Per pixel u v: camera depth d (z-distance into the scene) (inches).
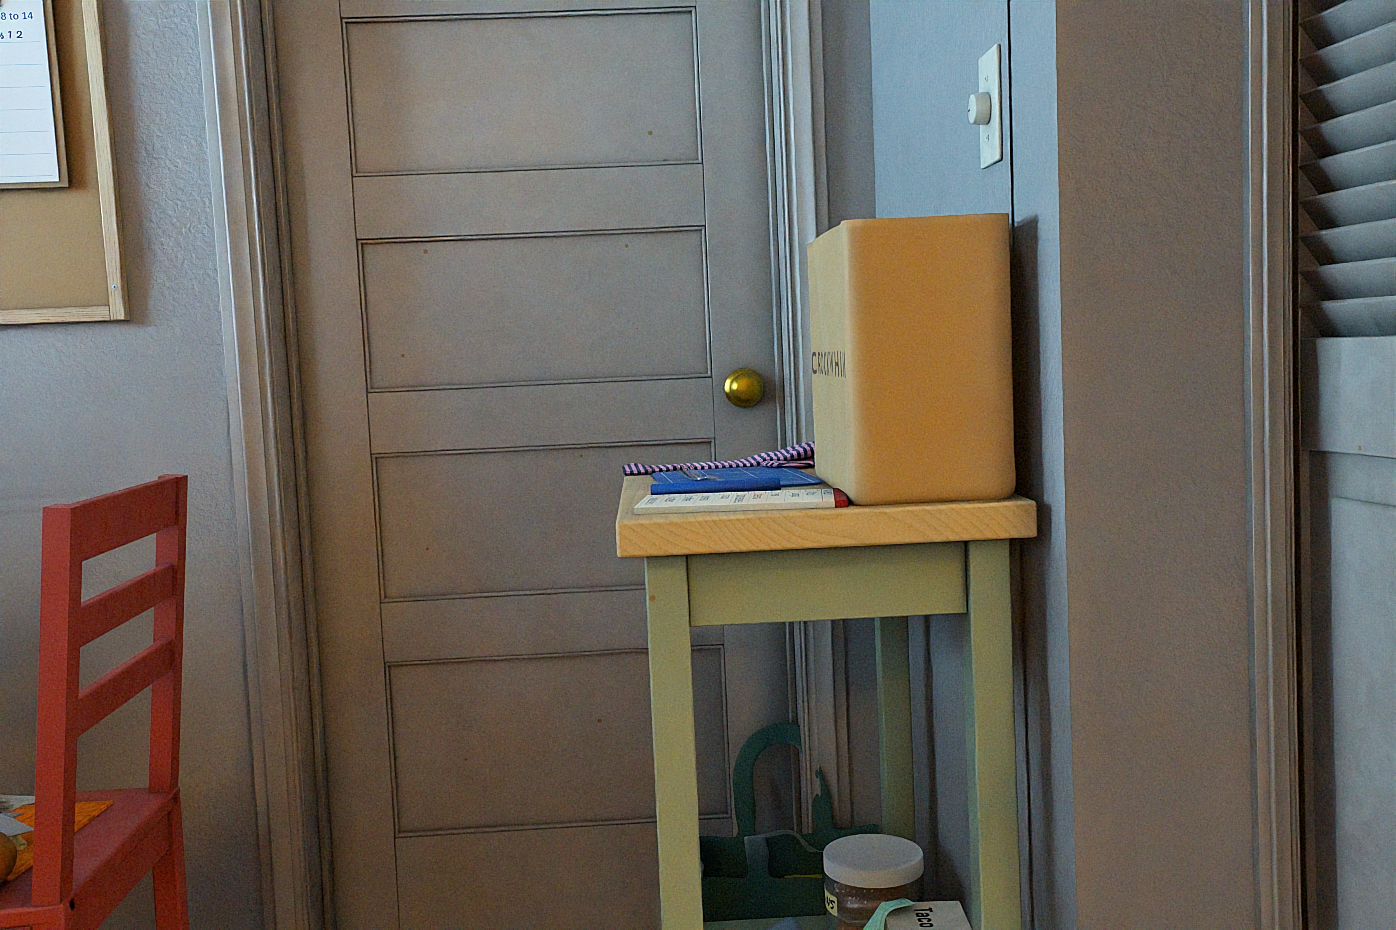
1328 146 45.87
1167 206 46.16
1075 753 47.56
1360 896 45.97
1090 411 46.62
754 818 83.59
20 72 77.51
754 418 86.07
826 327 54.47
